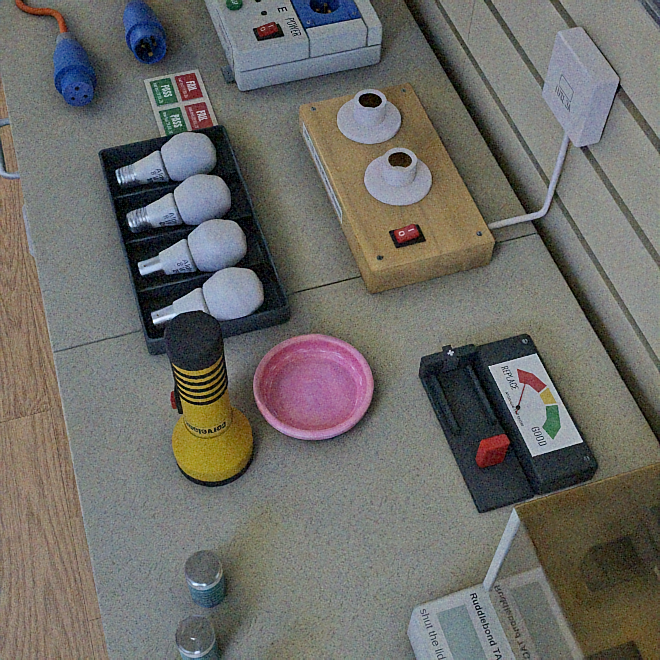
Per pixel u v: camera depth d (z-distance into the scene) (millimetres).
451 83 1295
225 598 886
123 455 969
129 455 969
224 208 1112
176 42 1336
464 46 1286
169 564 905
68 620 1776
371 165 1133
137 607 881
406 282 1089
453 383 1013
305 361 1026
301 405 994
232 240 1061
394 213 1100
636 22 876
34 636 1758
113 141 1224
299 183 1186
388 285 1083
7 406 2035
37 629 1766
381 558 910
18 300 2194
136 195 1145
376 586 895
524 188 1202
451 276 1105
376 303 1082
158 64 1310
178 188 1110
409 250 1068
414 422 995
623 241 997
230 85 1287
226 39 1268
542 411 969
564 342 1054
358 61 1297
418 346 1049
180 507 938
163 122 1240
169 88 1277
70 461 1962
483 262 1105
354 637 867
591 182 1032
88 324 1061
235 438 923
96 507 937
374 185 1114
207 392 838
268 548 915
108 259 1114
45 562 1839
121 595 887
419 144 1164
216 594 860
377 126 1168
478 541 921
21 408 2032
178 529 925
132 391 1013
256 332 1057
